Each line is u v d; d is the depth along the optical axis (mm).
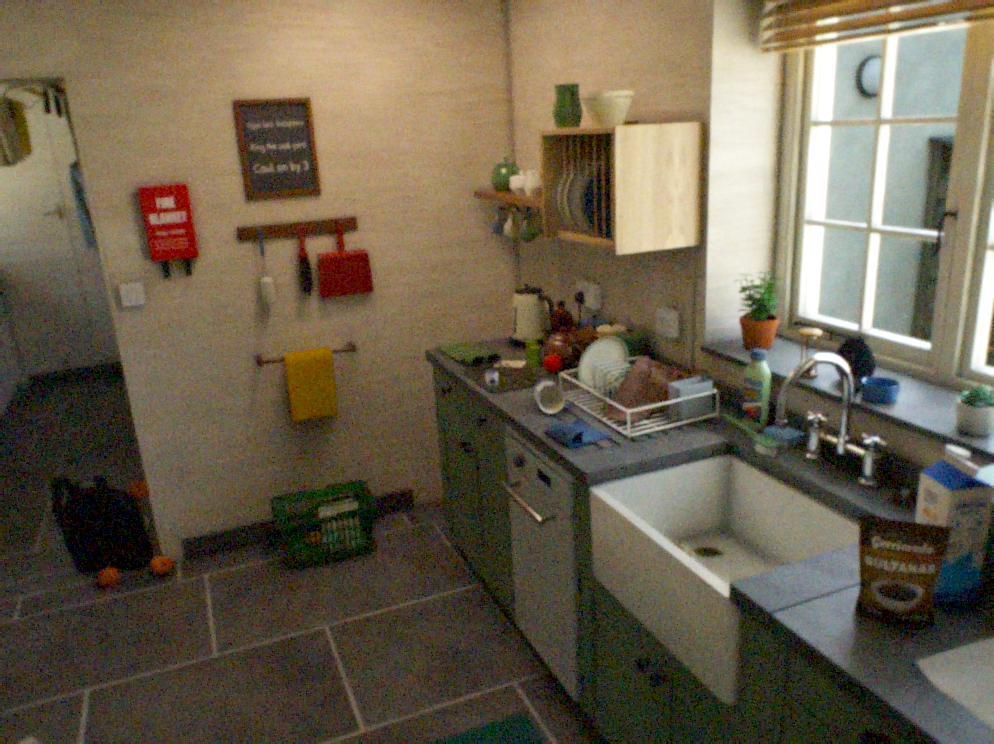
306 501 3597
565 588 2301
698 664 1678
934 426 1771
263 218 3273
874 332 2256
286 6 3095
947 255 1955
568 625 2327
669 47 2425
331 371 3455
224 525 3559
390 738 2423
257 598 3202
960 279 1934
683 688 1792
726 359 2389
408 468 3836
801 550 1954
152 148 3048
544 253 3492
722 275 2464
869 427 1942
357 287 3461
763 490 2054
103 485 3249
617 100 2351
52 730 2528
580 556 2194
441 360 3067
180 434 3377
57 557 3608
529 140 3443
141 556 3454
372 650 2841
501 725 2441
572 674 2361
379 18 3238
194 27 2993
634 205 2313
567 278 3308
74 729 2528
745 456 2125
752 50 2292
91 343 6282
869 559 1352
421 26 3310
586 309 3197
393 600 3139
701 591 1617
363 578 3306
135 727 2523
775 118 2385
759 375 2173
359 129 3325
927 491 1393
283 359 3383
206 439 3426
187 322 3268
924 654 1282
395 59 3305
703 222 2414
